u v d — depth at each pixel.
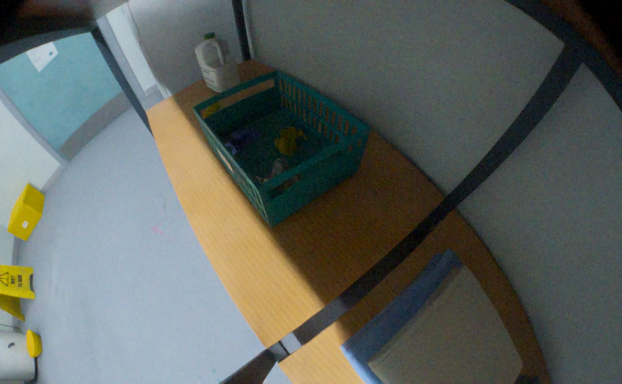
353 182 0.570
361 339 0.371
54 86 0.477
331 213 0.537
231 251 0.505
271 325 0.445
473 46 0.214
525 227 0.360
